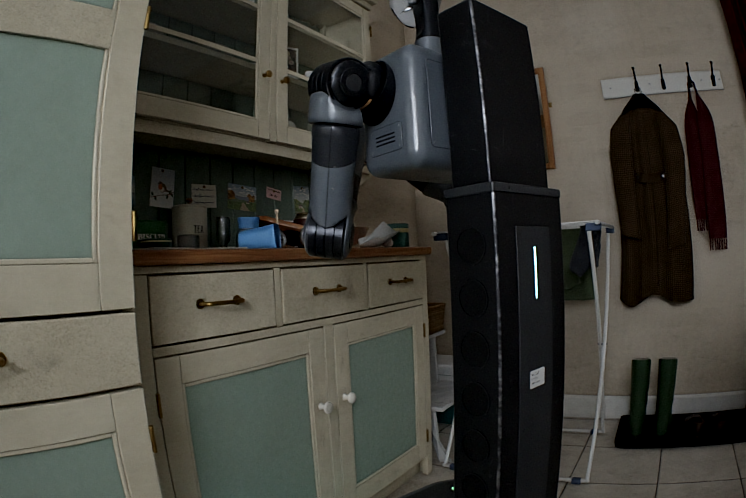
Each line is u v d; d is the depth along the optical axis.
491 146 0.776
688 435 1.606
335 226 0.908
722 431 1.451
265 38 1.397
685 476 1.279
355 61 0.837
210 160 1.520
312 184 0.902
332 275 1.318
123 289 0.703
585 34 2.139
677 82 1.863
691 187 1.873
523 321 0.777
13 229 0.550
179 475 0.861
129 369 0.697
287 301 1.167
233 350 1.020
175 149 1.404
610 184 2.111
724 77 1.716
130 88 0.718
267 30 1.404
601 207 2.139
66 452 0.580
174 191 1.399
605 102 2.107
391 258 1.580
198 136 1.209
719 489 1.093
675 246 1.859
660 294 1.900
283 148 1.480
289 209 1.824
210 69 1.376
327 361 1.282
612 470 1.509
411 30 2.725
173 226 1.310
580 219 2.200
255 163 1.688
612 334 2.102
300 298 1.207
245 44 1.656
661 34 1.898
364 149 1.123
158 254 0.856
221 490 0.953
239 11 1.408
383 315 1.523
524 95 0.850
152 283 0.861
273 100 1.422
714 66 1.743
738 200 1.725
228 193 1.578
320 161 0.874
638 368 1.704
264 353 1.096
